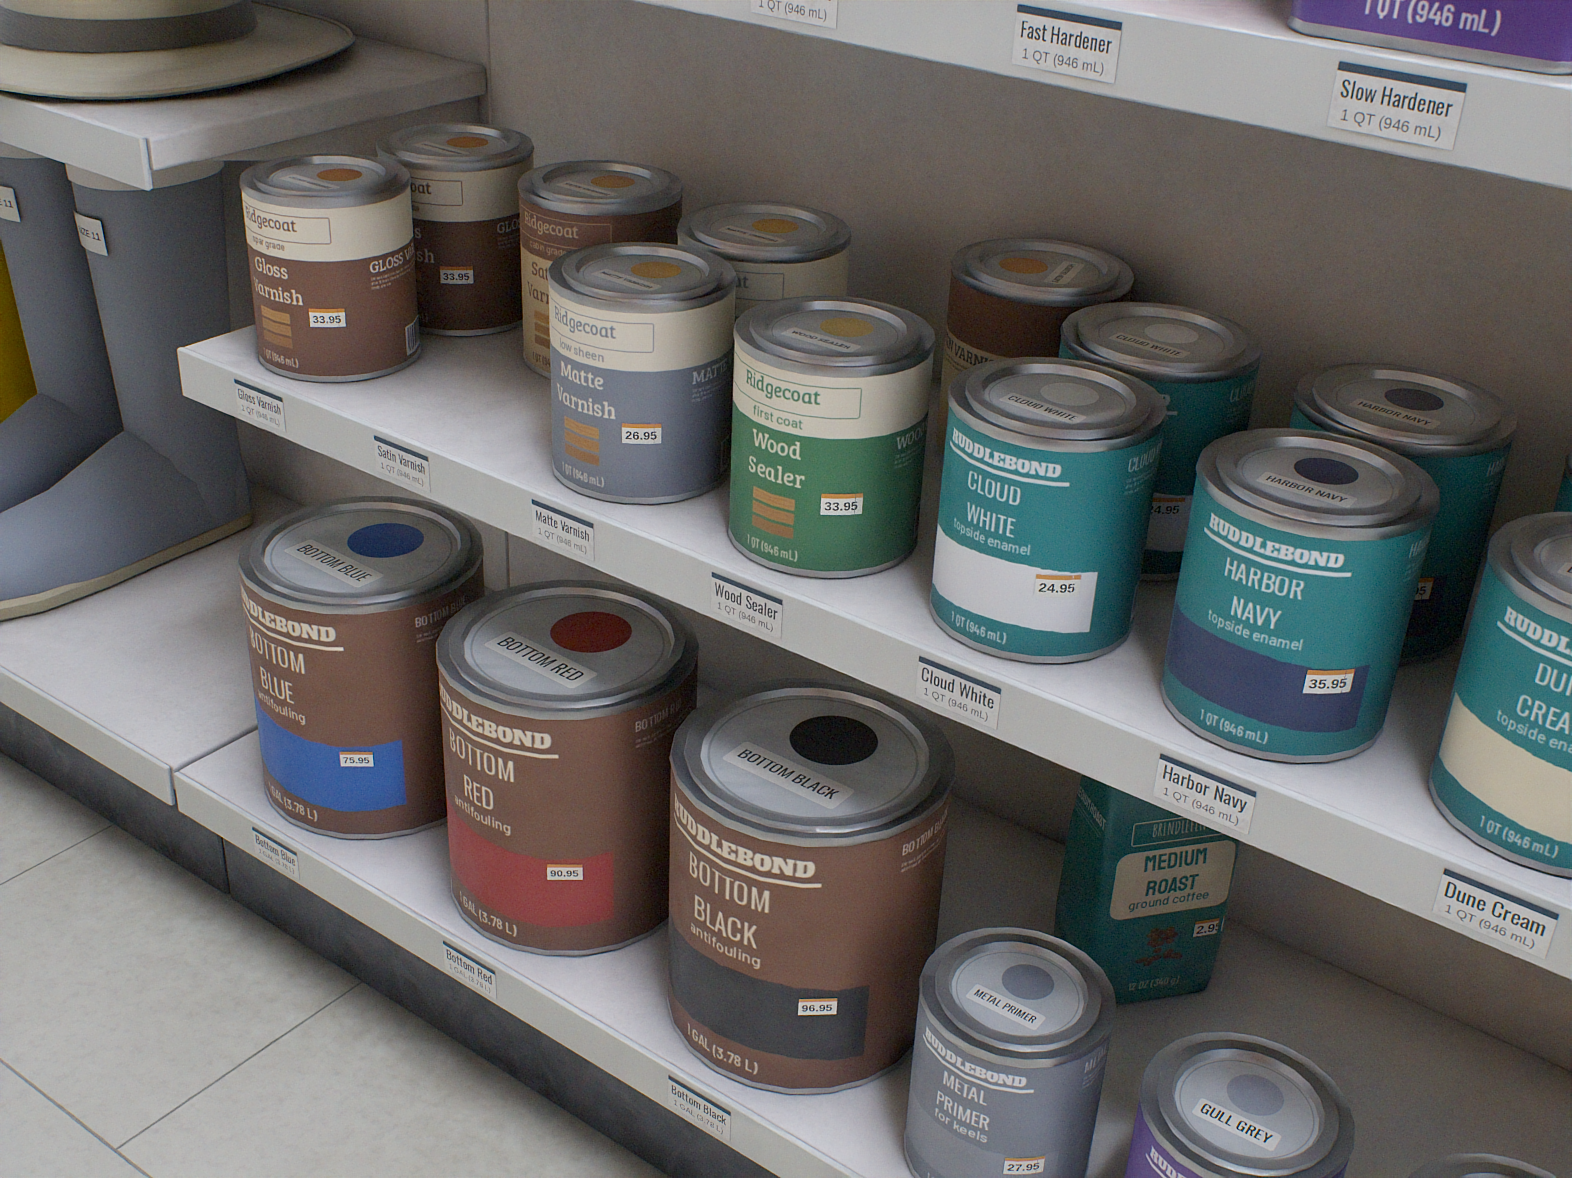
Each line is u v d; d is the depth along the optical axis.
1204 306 1.065
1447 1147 1.045
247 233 1.136
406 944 1.203
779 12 0.802
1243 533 0.778
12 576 1.486
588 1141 1.204
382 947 1.293
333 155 1.174
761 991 1.024
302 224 1.103
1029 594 0.866
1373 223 0.985
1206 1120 0.892
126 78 1.226
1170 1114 0.889
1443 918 0.769
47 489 1.612
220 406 1.187
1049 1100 0.938
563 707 1.074
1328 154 0.986
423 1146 1.194
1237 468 0.811
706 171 1.257
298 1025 1.288
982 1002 0.960
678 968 1.074
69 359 1.608
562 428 1.020
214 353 1.191
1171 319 0.981
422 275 1.217
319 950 1.351
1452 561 0.874
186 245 1.491
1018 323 1.010
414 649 1.195
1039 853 1.276
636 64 1.259
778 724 1.066
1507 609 0.729
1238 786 0.807
